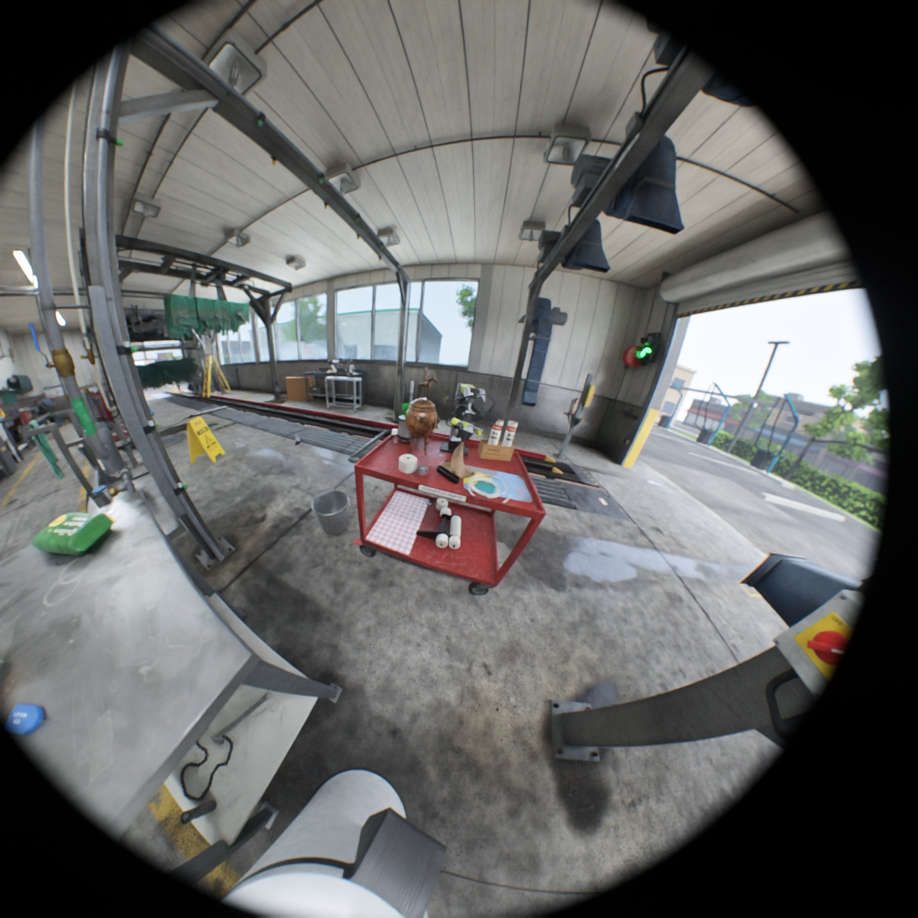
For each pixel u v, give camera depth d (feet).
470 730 1.352
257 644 1.540
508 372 12.553
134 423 1.243
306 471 6.772
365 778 0.811
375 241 5.905
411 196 5.452
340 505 4.818
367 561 3.798
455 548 3.435
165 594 0.608
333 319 15.576
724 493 5.745
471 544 3.635
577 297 8.907
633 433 8.115
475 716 1.494
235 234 6.252
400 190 5.153
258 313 14.212
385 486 6.365
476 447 3.942
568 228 3.451
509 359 12.185
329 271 12.680
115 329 1.176
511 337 11.559
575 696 1.457
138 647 0.364
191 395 20.807
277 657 1.478
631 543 3.908
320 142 2.952
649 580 2.803
